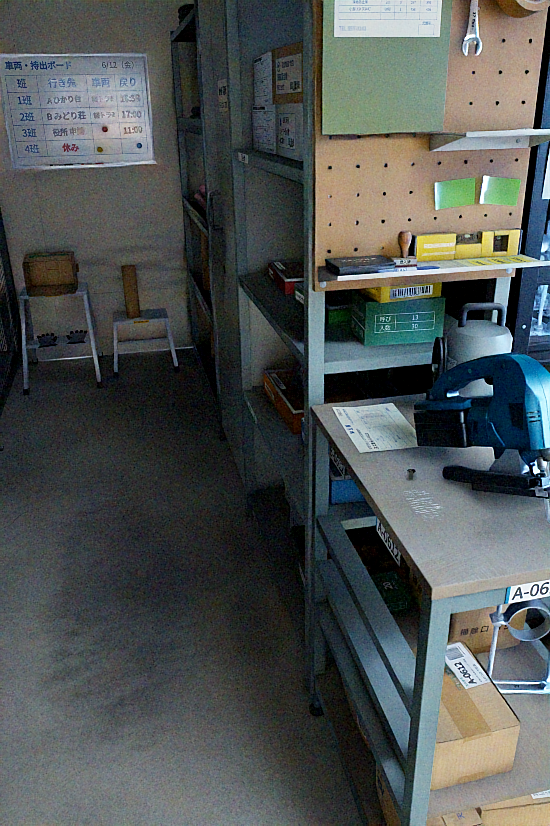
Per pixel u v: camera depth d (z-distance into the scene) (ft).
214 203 8.404
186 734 5.485
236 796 4.981
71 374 13.123
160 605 6.926
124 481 9.271
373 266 3.977
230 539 7.965
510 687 4.320
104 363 13.660
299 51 4.815
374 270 4.022
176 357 13.900
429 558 3.033
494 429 3.349
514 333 4.878
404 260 4.178
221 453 9.967
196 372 13.077
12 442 10.450
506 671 4.451
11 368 12.252
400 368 7.222
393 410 4.452
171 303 14.007
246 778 5.113
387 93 3.899
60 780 5.131
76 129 12.328
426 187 4.234
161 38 12.094
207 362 12.426
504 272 4.585
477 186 4.305
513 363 3.228
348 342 5.043
